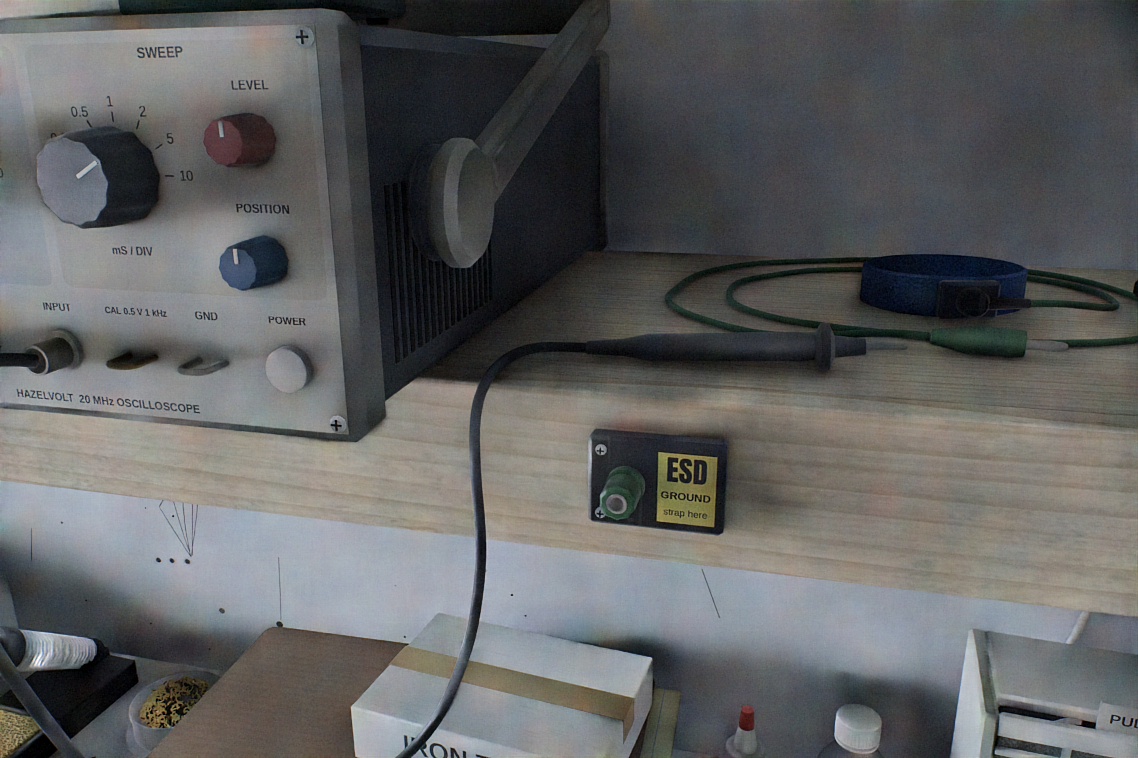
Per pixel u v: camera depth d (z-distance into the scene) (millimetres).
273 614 789
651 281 501
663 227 603
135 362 263
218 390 269
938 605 631
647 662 633
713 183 587
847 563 315
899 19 532
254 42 234
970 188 549
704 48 564
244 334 261
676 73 573
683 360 349
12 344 284
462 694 602
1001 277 412
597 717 579
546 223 443
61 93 253
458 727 571
